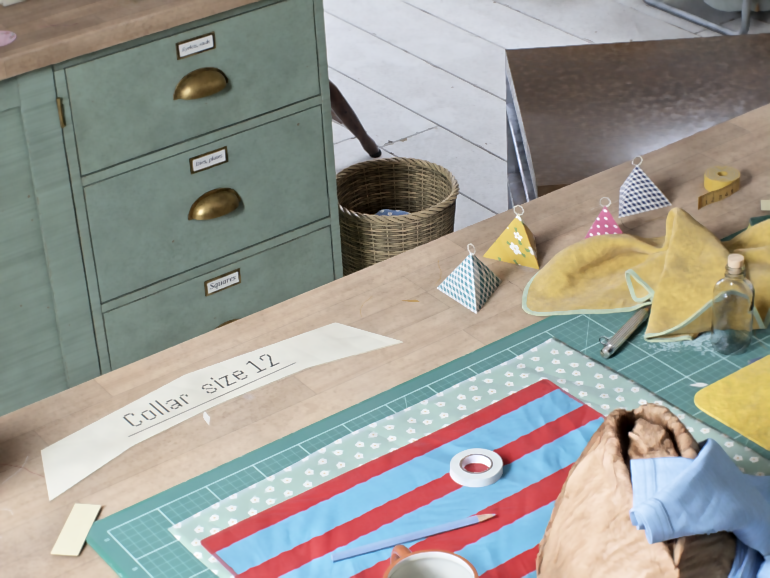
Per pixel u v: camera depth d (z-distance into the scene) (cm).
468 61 465.2
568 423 165.0
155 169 290.9
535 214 200.9
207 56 288.2
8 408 293.1
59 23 273.6
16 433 169.0
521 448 162.0
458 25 486.4
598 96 338.6
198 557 151.2
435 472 159.6
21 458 165.5
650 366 172.6
